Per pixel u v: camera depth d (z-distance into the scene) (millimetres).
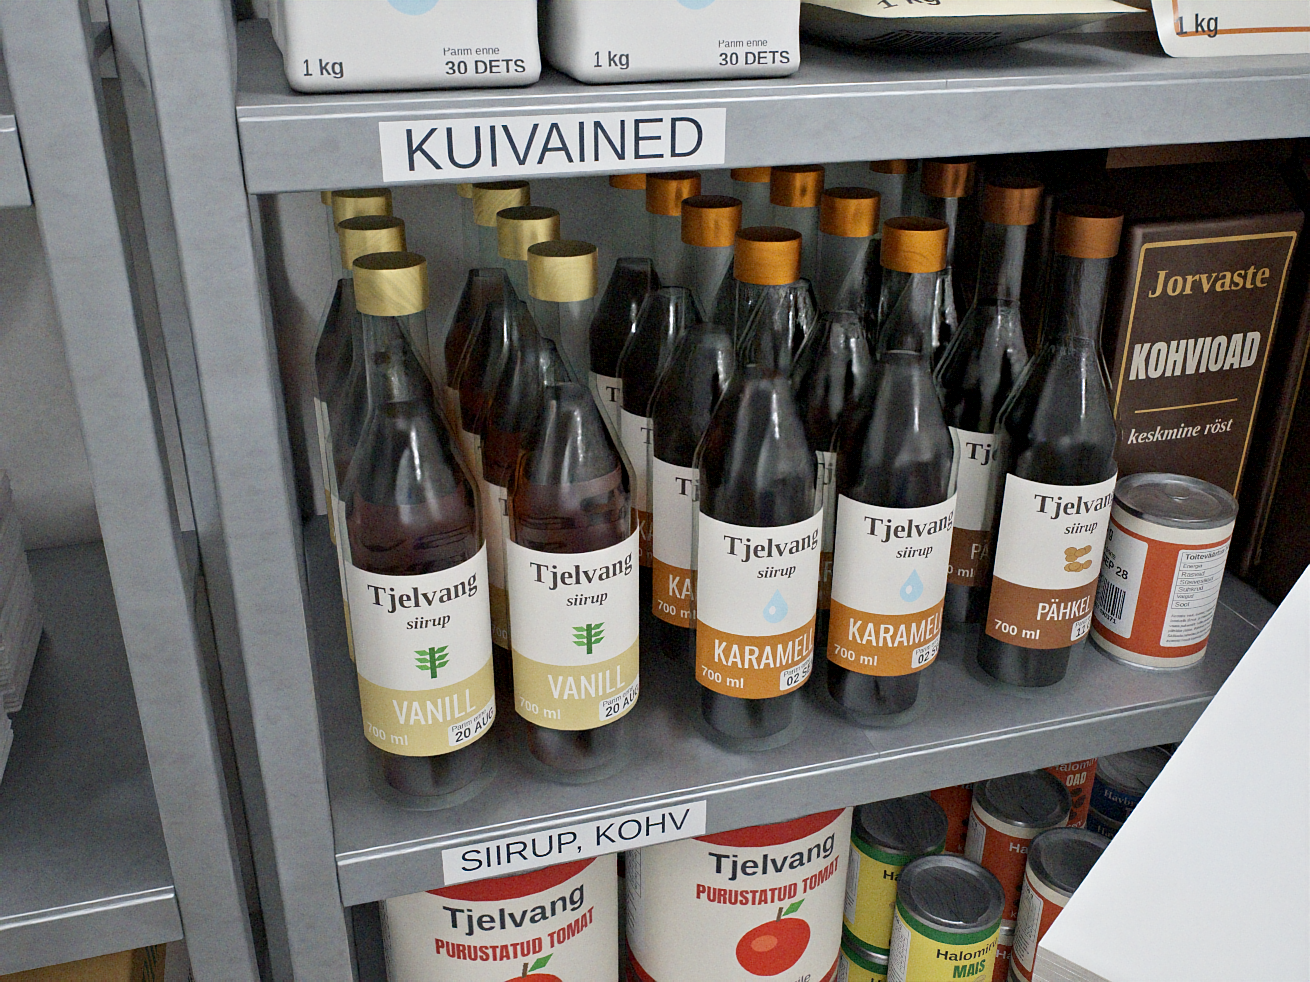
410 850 668
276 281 953
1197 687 800
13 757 732
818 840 786
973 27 604
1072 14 599
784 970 820
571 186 987
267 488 561
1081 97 596
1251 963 352
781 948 810
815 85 558
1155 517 774
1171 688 799
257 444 552
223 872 639
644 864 817
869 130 572
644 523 847
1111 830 1160
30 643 820
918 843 935
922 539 703
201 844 629
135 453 538
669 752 738
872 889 949
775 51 567
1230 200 797
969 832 1004
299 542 996
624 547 659
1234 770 431
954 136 585
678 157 552
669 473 750
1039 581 748
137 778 714
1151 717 788
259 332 532
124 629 570
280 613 589
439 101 516
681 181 765
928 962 875
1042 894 904
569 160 539
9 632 770
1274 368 864
